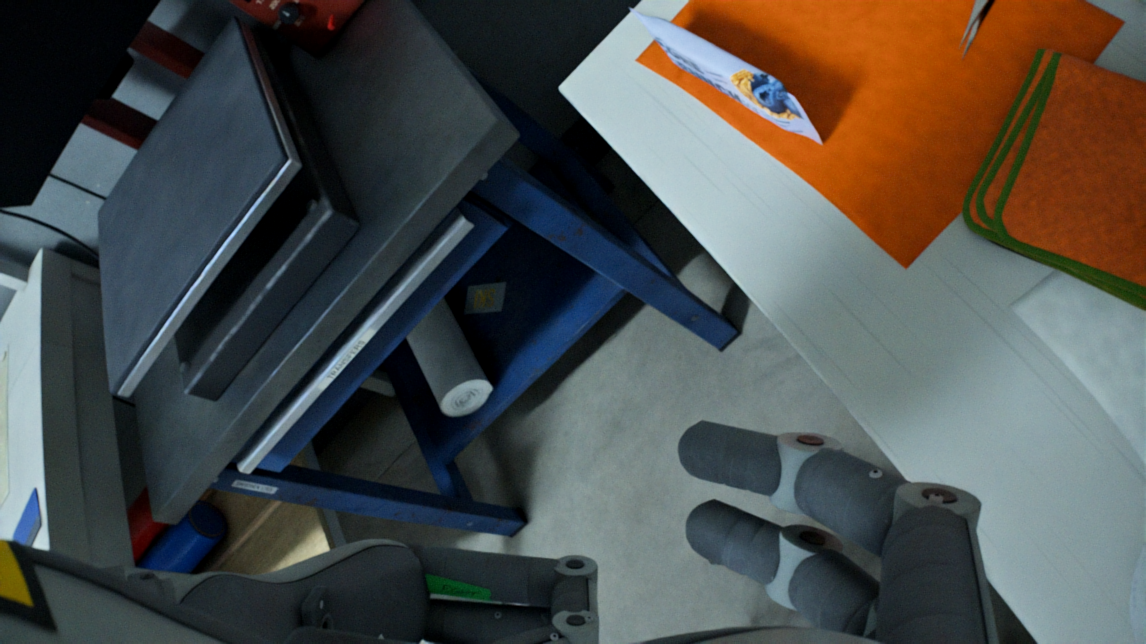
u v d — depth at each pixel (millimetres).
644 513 1412
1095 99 357
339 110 986
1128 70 360
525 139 1493
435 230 887
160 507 967
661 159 539
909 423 386
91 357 1164
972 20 413
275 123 804
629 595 1375
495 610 269
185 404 1001
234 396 928
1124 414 320
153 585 189
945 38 435
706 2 558
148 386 1089
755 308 1407
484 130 792
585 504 1493
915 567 105
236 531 1451
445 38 1360
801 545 155
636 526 1413
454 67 861
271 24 1002
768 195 479
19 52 737
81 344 1165
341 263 872
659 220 1600
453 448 1472
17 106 799
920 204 416
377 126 919
